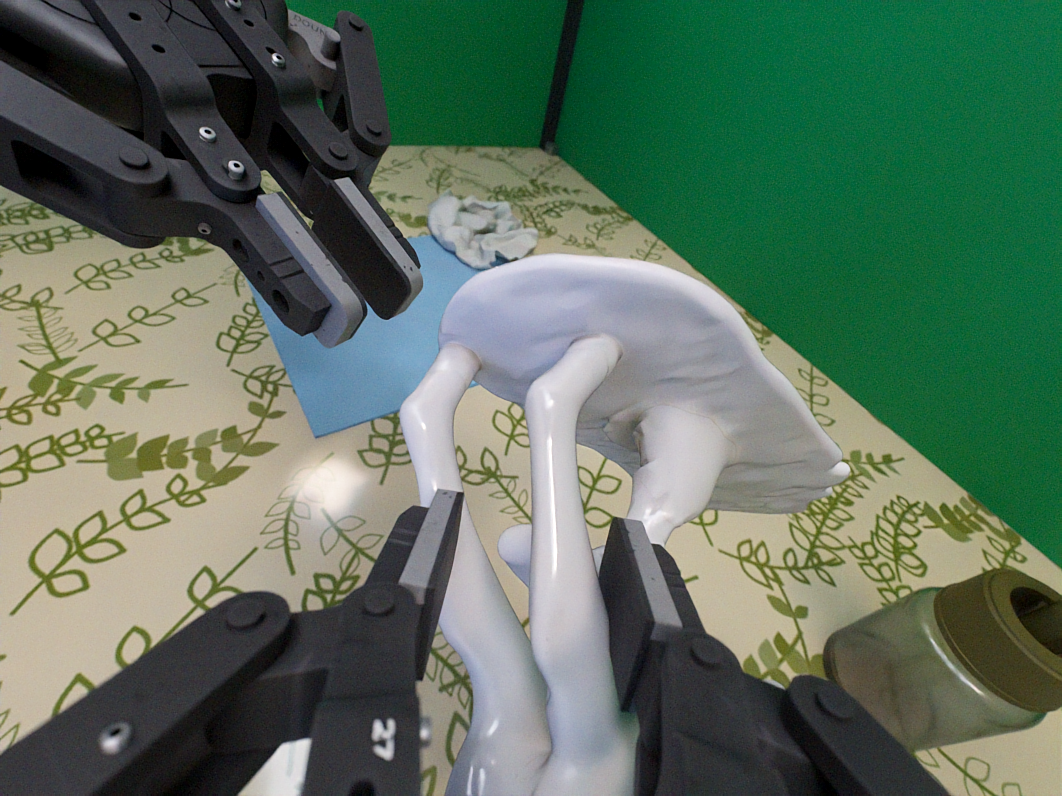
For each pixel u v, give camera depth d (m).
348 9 0.642
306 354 0.417
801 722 0.071
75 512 0.291
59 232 0.475
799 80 0.507
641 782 0.076
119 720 0.054
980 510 0.442
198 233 0.120
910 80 0.426
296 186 0.146
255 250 0.115
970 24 0.386
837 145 0.488
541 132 0.902
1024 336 0.397
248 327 0.431
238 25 0.126
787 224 0.551
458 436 0.388
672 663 0.076
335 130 0.138
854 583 0.360
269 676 0.068
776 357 0.559
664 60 0.650
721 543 0.363
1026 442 0.411
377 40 0.681
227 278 0.474
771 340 0.584
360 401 0.391
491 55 0.766
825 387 0.535
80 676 0.237
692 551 0.353
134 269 0.457
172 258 0.480
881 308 0.485
